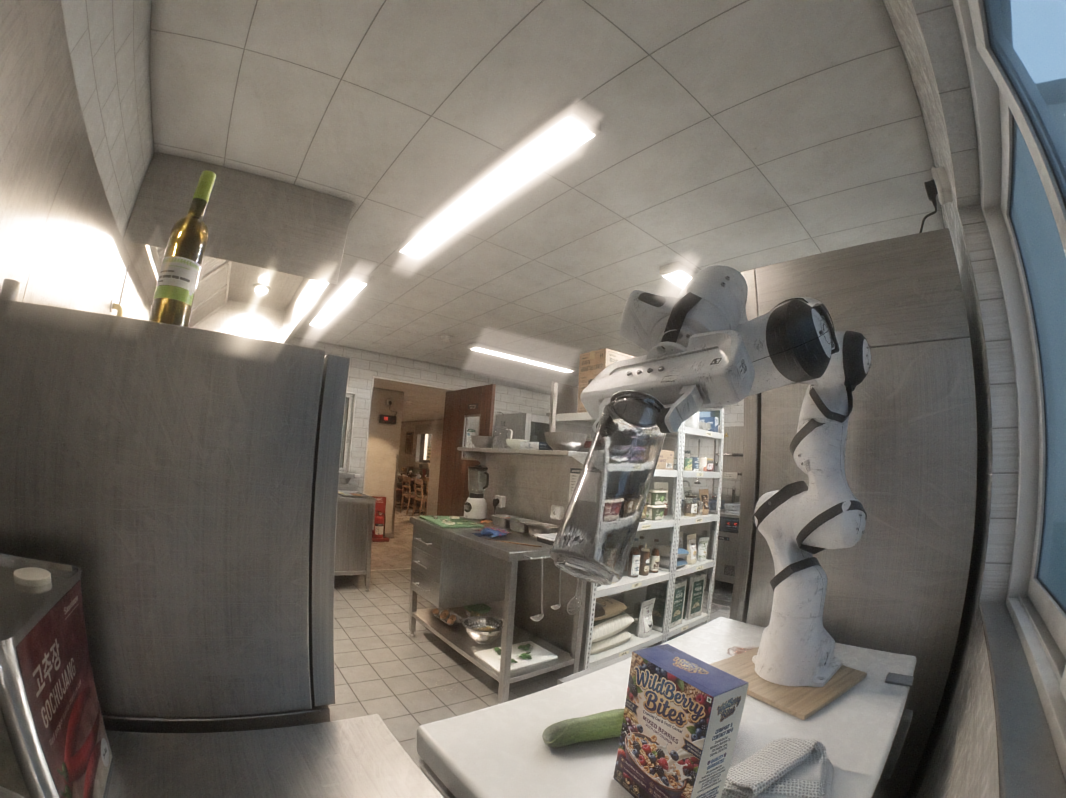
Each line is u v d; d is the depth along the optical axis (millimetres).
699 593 3191
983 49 259
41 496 365
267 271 2390
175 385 491
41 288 604
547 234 1918
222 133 1159
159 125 1038
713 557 3295
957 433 776
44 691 195
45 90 349
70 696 244
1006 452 611
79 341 406
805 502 748
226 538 524
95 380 422
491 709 668
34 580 266
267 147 1275
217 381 527
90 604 393
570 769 508
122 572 429
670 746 411
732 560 4164
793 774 405
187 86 903
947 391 805
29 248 505
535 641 2533
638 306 502
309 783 412
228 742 444
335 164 1415
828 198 1307
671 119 1109
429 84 1045
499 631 2433
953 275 787
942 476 799
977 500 901
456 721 620
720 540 4312
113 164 828
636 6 739
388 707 1908
